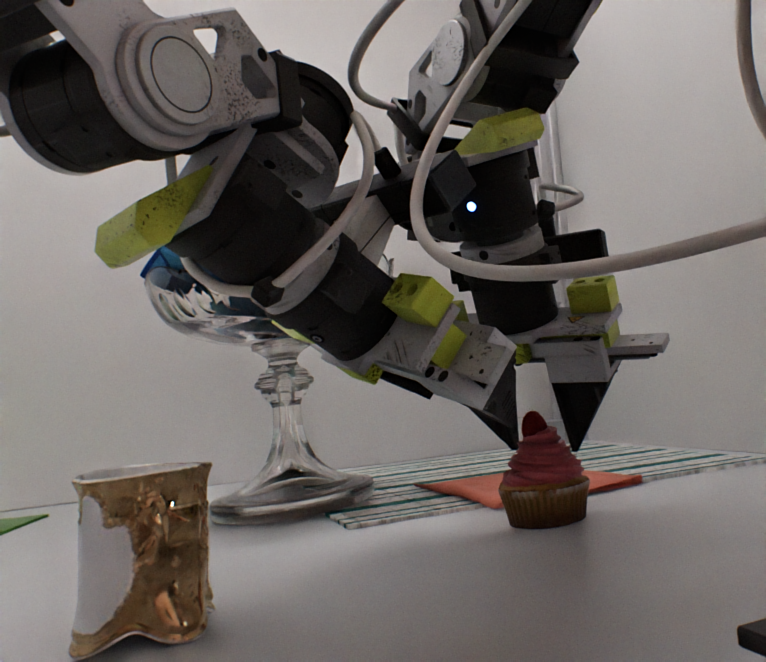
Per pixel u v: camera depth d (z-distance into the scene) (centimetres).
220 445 96.2
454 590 37.4
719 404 87.6
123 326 93.8
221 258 36.2
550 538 47.5
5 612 40.3
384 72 115.0
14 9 26.7
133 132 29.6
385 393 106.4
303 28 110.7
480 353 38.3
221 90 33.0
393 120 52.2
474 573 40.4
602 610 32.3
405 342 39.6
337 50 112.3
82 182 94.7
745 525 46.6
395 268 110.2
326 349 41.7
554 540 46.8
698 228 90.6
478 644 29.4
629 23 103.3
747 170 82.9
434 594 36.9
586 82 113.8
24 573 50.1
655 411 98.9
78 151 29.7
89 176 95.2
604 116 109.3
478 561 43.0
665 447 95.4
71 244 93.0
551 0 44.7
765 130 29.4
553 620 31.5
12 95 30.6
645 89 100.1
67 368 90.5
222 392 97.4
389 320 41.3
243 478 96.6
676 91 94.1
